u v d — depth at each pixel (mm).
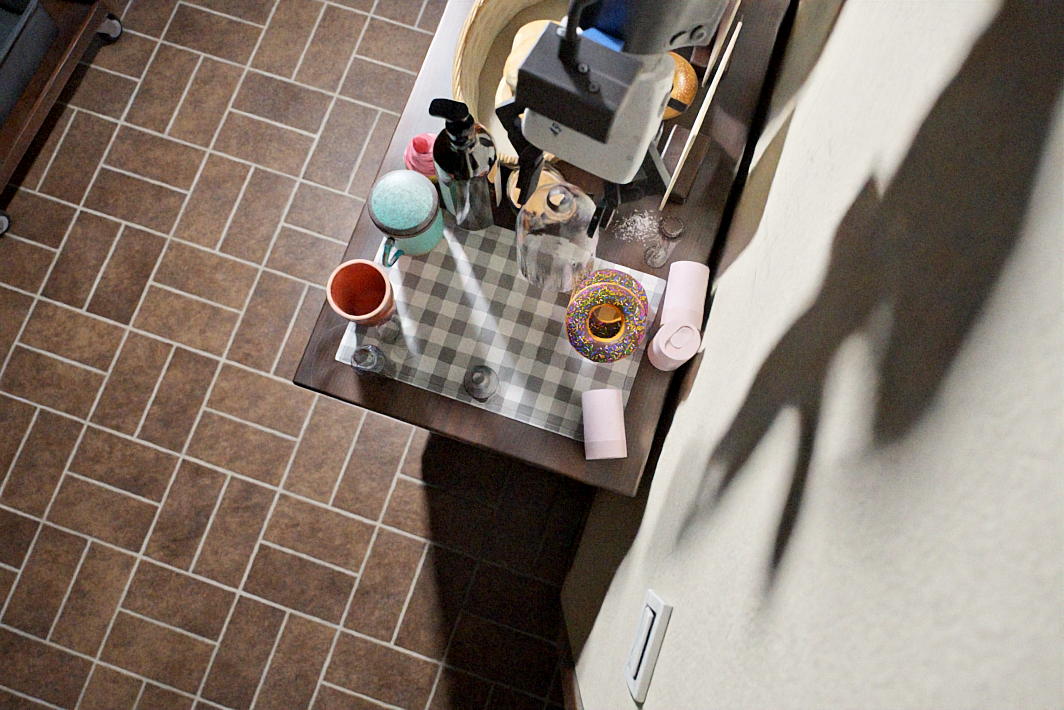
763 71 1025
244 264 1885
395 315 961
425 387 944
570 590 1519
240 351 1846
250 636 1726
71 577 1747
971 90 355
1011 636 203
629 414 940
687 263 924
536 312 962
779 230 688
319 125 1954
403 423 1816
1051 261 244
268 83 1974
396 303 963
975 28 376
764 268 698
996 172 303
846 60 645
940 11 439
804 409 445
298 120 1956
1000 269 275
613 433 884
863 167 491
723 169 999
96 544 1761
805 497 395
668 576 660
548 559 1761
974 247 301
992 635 211
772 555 415
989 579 221
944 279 318
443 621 1735
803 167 675
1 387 1827
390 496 1785
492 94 1008
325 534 1768
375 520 1775
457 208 903
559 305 964
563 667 1111
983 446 247
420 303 964
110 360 1840
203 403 1822
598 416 887
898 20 523
